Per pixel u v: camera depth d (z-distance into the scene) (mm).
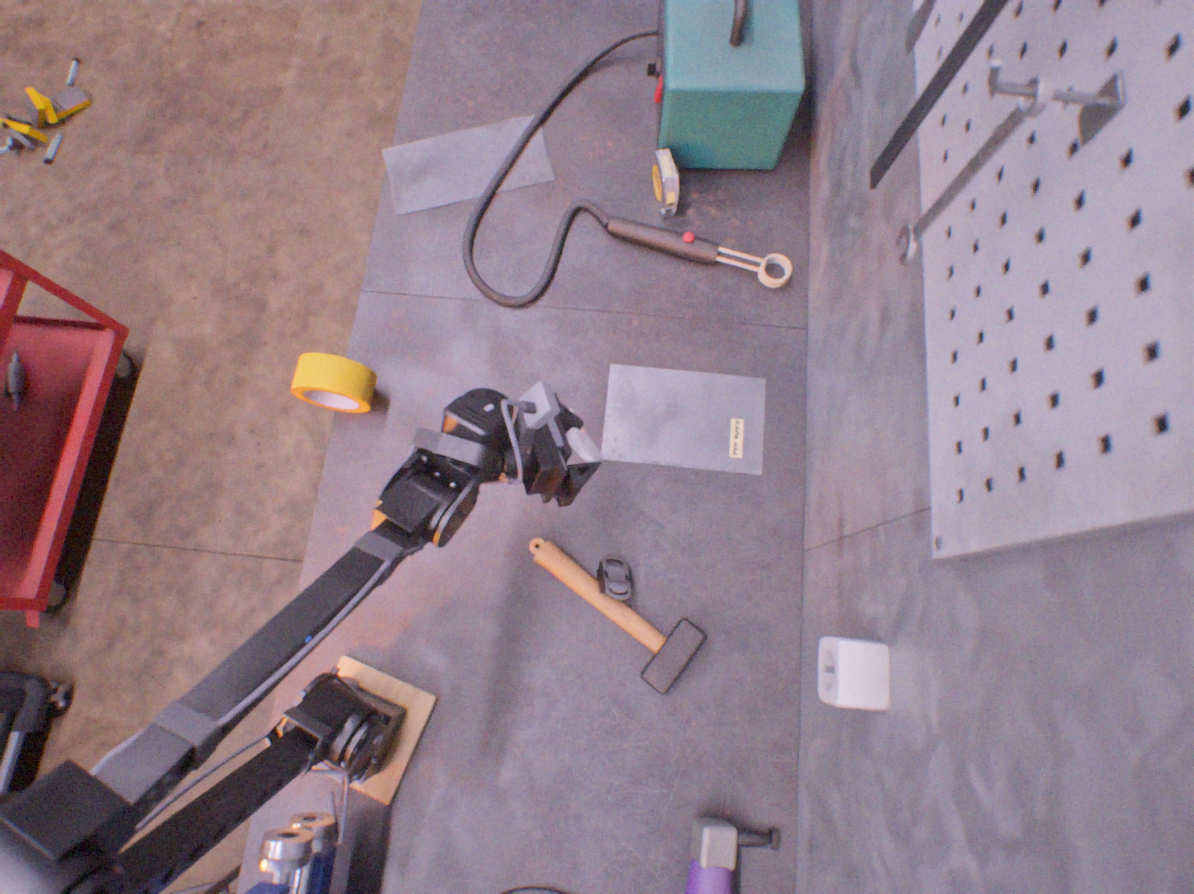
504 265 1080
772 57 948
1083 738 372
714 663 917
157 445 1947
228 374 2002
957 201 550
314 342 2026
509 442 740
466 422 654
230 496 1905
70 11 2379
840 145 955
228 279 2086
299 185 2171
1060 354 400
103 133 2237
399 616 938
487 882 851
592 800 874
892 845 591
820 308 983
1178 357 312
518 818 870
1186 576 315
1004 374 458
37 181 2191
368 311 1061
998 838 440
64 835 362
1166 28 336
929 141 615
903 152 717
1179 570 319
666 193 1039
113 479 1922
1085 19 402
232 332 2038
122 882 380
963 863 477
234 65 2303
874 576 691
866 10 888
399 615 939
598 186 1116
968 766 484
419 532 641
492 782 881
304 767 671
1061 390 396
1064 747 386
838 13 1027
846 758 719
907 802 571
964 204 537
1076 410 381
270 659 492
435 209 1108
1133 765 335
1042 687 411
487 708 905
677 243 1052
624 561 941
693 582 945
